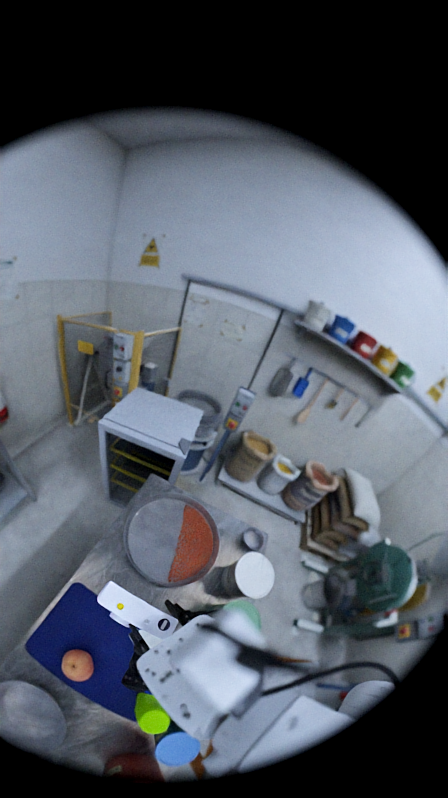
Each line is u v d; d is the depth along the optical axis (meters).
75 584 0.427
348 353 0.926
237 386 1.647
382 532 1.079
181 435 0.973
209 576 0.512
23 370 1.325
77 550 1.191
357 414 1.162
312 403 1.316
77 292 1.359
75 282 1.274
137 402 1.115
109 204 0.928
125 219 1.065
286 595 1.120
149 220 1.021
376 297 0.630
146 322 1.681
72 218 0.821
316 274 0.799
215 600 0.458
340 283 0.739
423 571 0.376
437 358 0.492
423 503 0.725
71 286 1.268
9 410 1.366
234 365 1.549
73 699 0.199
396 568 0.529
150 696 0.217
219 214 0.816
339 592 0.919
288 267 0.873
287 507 1.653
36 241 0.762
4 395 1.260
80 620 0.360
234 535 0.627
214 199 0.741
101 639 0.336
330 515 1.328
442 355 0.448
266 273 0.979
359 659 0.501
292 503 1.582
